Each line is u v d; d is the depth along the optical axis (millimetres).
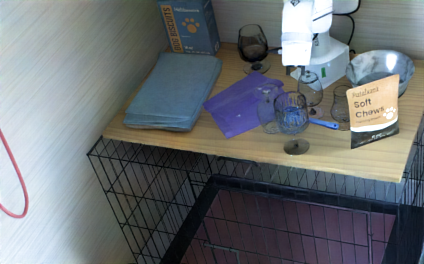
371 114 1686
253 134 1874
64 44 1815
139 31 2132
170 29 2115
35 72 1731
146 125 1947
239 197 2634
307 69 1939
